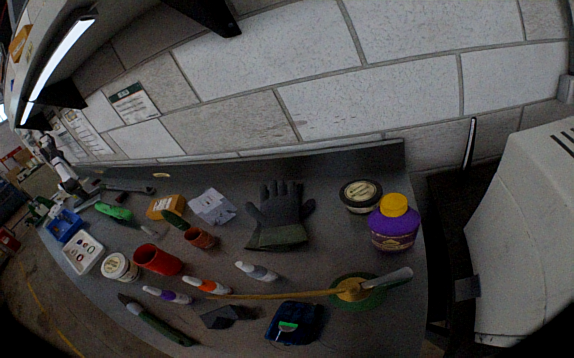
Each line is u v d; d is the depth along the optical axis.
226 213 0.482
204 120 0.584
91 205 0.720
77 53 0.437
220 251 0.387
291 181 0.532
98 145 0.858
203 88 0.520
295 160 0.535
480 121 0.404
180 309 0.221
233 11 0.393
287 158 0.536
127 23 0.431
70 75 0.612
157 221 0.538
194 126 0.607
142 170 0.779
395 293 0.192
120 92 0.592
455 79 0.369
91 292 0.229
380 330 0.125
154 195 0.696
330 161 0.513
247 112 0.535
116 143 0.805
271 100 0.500
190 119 0.594
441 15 0.302
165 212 0.450
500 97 0.355
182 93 0.545
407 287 0.195
